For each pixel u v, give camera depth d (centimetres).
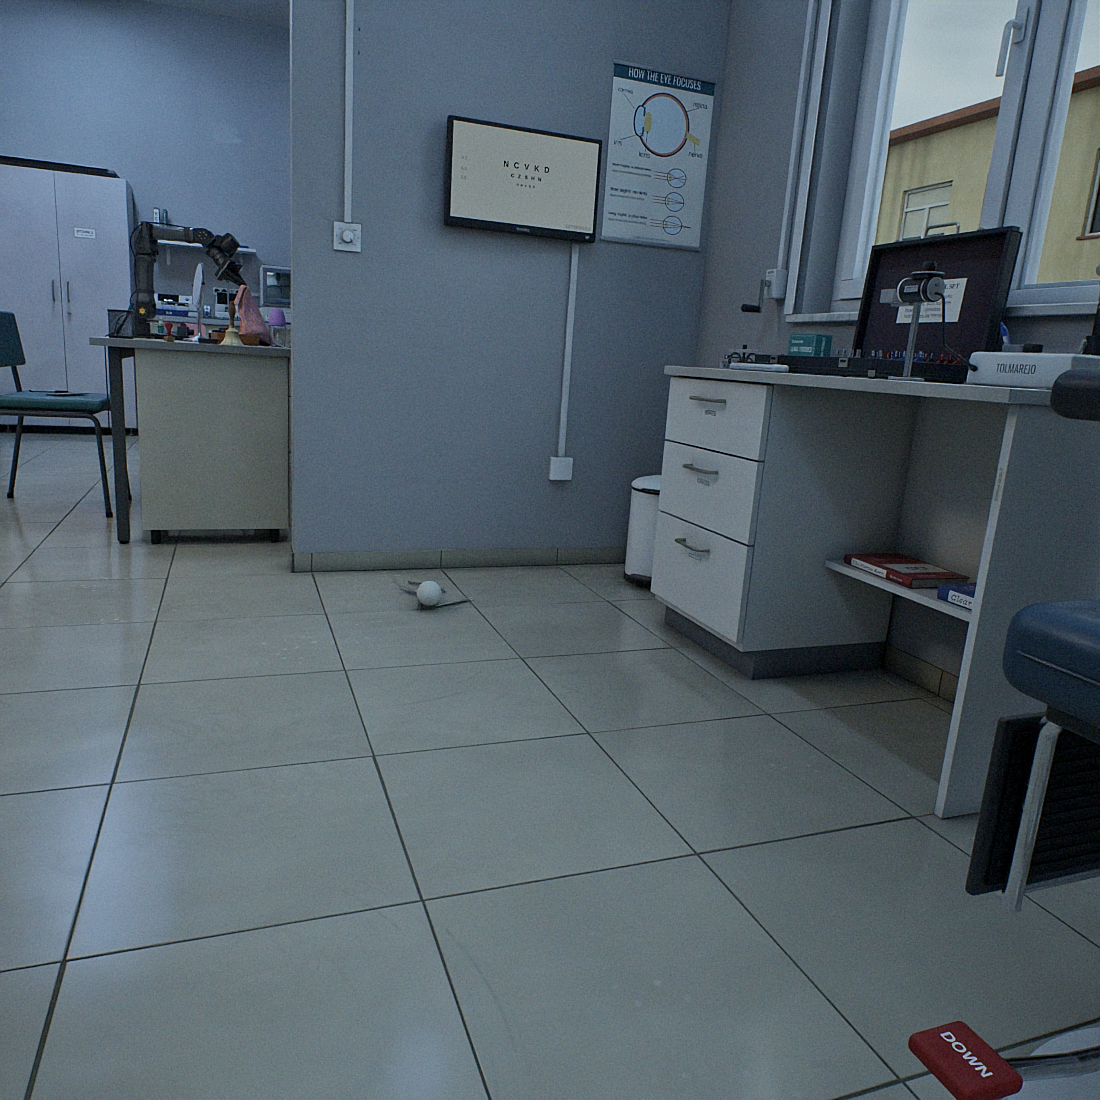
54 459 497.1
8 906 113.9
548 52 277.9
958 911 126.2
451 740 171.1
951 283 199.2
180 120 629.7
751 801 154.5
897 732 189.0
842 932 119.7
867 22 246.9
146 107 620.4
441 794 149.9
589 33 281.1
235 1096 87.6
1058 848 95.6
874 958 114.8
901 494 218.2
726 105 299.4
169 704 179.1
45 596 245.0
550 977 107.3
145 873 122.7
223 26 625.4
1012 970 114.2
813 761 172.1
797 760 172.1
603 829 142.0
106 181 587.8
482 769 159.9
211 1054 92.5
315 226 265.5
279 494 323.1
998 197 204.3
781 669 217.8
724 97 300.5
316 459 282.1
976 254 193.0
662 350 317.1
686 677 214.1
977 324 191.7
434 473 297.4
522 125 280.4
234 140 644.9
